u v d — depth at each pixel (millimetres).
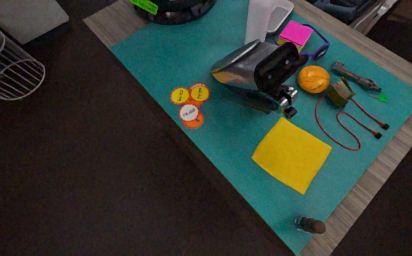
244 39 621
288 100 403
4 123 1759
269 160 493
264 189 467
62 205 1477
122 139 1674
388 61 615
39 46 2113
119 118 1753
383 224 1381
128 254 1344
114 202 1477
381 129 519
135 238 1381
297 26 615
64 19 2100
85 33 2173
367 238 1350
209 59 624
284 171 481
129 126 1720
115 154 1623
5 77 1960
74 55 2052
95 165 1591
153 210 1449
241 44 645
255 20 524
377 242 1339
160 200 1476
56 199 1495
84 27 2210
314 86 540
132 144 1654
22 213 1461
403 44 2012
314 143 507
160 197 1484
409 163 1542
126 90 1867
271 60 336
